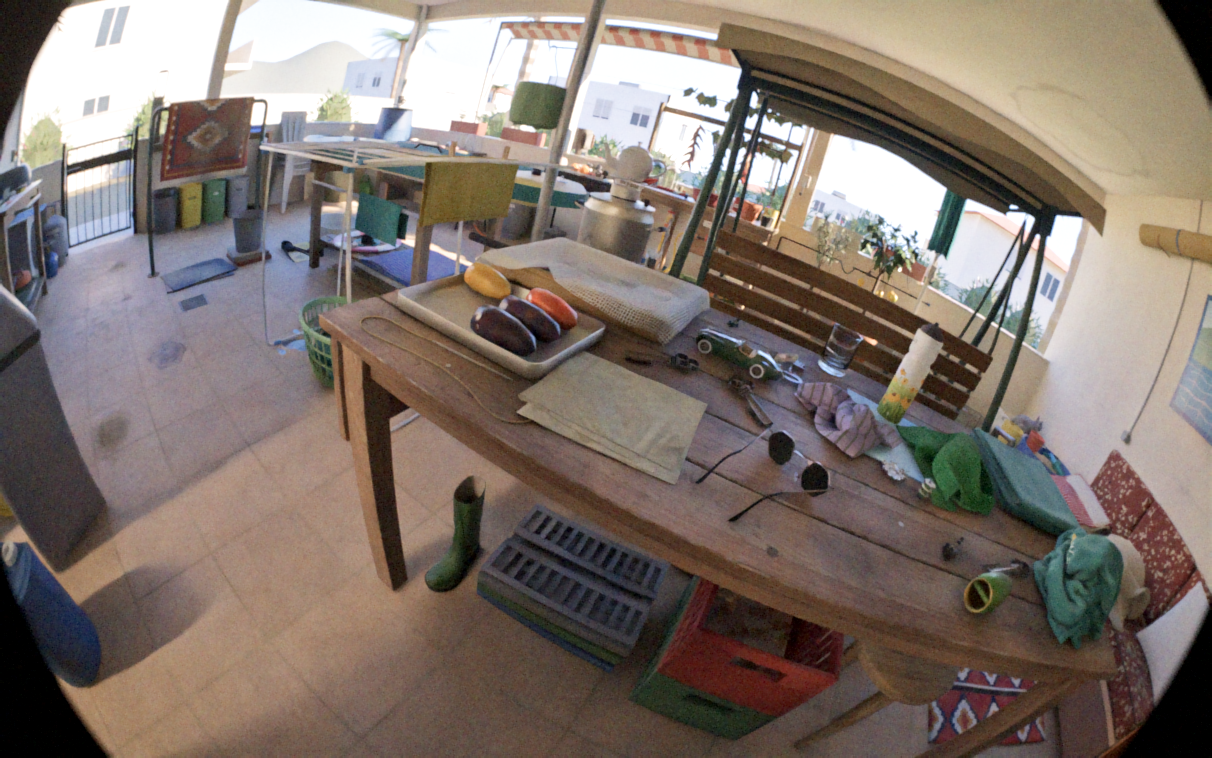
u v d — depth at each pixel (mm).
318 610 757
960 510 531
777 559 395
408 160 838
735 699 651
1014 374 2616
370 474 708
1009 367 993
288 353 1596
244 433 1124
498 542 1163
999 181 1046
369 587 882
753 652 588
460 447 1472
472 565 1063
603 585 979
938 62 1954
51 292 961
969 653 288
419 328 627
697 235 3006
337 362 660
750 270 1330
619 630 855
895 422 756
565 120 1212
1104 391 1553
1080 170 1757
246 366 1412
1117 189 1440
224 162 1898
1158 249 1014
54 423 359
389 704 627
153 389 1036
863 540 440
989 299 7946
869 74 819
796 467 554
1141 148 810
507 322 606
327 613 763
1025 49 1092
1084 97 992
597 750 668
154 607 465
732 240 1314
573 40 3785
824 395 740
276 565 802
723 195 1578
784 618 867
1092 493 1187
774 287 1316
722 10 2793
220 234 2538
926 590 369
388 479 762
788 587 367
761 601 441
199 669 430
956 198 2305
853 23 2096
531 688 785
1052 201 824
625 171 1246
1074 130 1377
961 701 744
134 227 2050
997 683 770
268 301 1907
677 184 3506
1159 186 861
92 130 2737
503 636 896
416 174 1711
